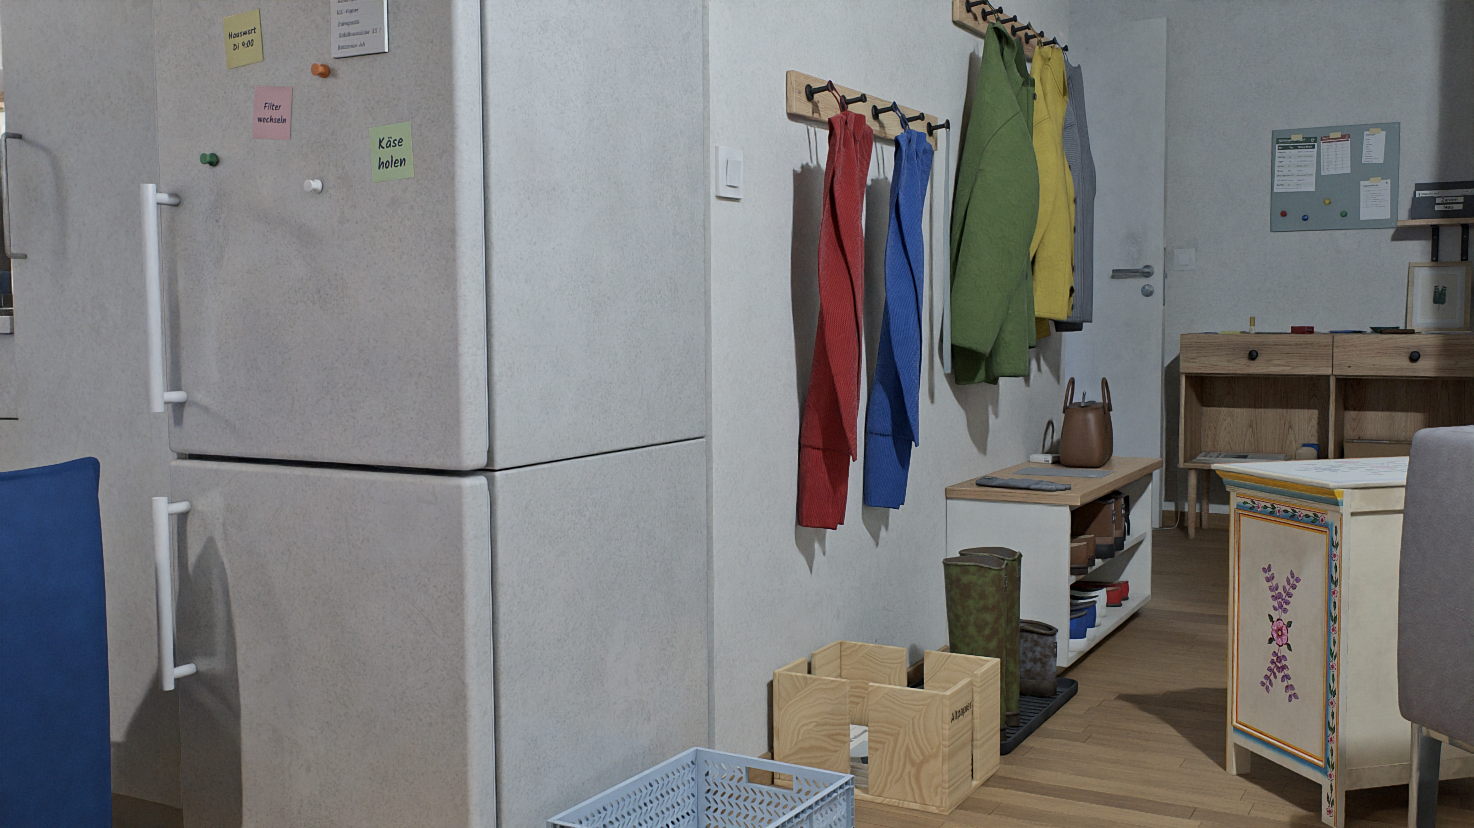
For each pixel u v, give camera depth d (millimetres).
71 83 2280
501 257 1949
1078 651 3447
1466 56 5209
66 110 2291
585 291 2128
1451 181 5260
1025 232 3384
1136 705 3184
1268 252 5589
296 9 1990
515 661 2003
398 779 1995
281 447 2063
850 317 2659
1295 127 5510
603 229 2165
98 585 1856
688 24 2368
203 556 2160
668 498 2356
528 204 1999
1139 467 3886
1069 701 3220
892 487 3013
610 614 2213
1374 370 5086
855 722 2884
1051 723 3050
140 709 2302
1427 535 1996
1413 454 2030
